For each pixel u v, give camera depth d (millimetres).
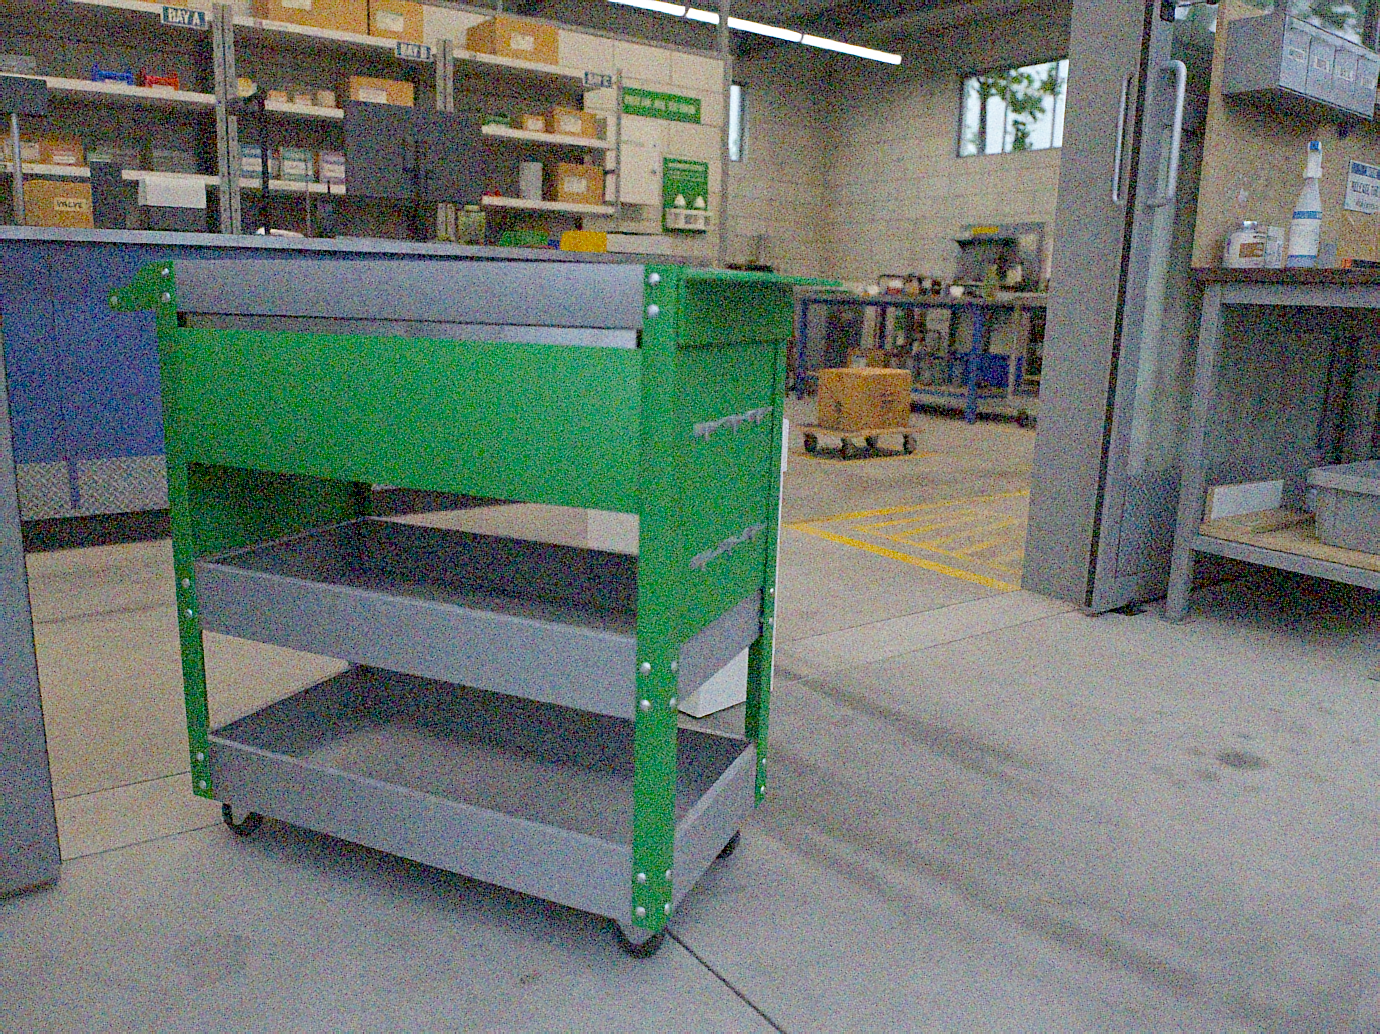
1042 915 1295
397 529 1596
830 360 8391
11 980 1103
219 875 1327
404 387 1127
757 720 1412
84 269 2801
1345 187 2757
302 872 1343
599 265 1008
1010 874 1389
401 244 3269
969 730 1863
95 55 4440
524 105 5646
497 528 3350
